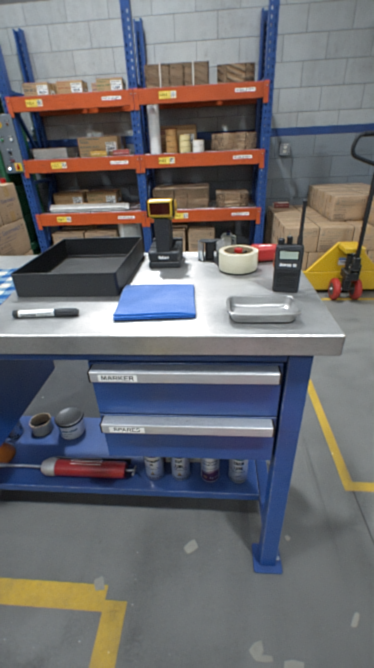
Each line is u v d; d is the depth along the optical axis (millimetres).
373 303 2720
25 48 3194
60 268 976
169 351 633
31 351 658
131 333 628
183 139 3073
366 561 1083
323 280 2874
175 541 1164
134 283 853
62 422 1297
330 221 2937
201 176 3720
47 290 787
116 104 2911
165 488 1122
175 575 1072
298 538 1154
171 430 760
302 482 1341
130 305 706
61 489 1151
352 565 1075
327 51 3103
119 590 1042
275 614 973
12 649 929
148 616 982
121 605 1008
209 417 772
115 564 1108
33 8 3102
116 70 3293
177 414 780
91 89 3387
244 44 3122
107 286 771
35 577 1084
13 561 1129
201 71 2825
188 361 704
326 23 3006
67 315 699
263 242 3940
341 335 590
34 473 1196
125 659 901
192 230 3473
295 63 3164
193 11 3031
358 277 2616
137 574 1079
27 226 3734
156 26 3103
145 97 2869
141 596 1026
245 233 4000
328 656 889
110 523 1229
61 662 902
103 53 3233
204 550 1134
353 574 1053
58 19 3129
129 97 2874
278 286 756
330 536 1156
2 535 1208
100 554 1137
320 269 2833
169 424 759
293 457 813
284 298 687
